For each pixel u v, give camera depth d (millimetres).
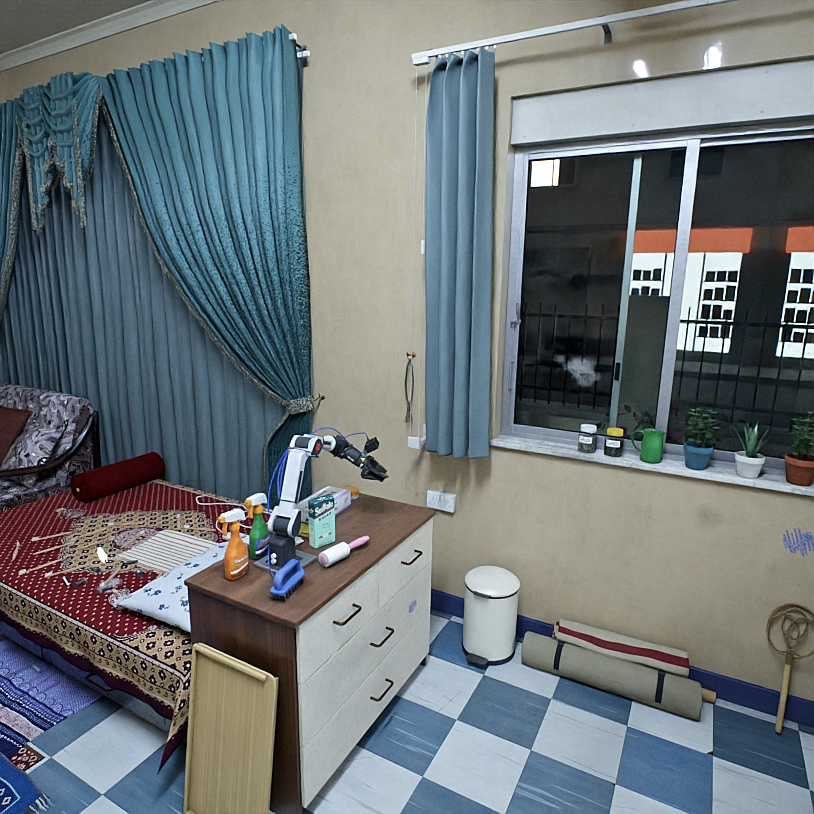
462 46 2194
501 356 2571
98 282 3705
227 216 2862
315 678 1687
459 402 2422
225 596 1683
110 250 3538
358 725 1967
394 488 2928
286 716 1666
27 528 2851
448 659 2543
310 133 2780
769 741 2093
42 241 3894
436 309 2420
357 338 2868
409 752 2031
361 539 1987
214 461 3480
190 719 1741
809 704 2150
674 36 1979
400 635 2188
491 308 2494
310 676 1668
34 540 2712
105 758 1977
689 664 2358
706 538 2235
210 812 1730
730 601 2234
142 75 3011
